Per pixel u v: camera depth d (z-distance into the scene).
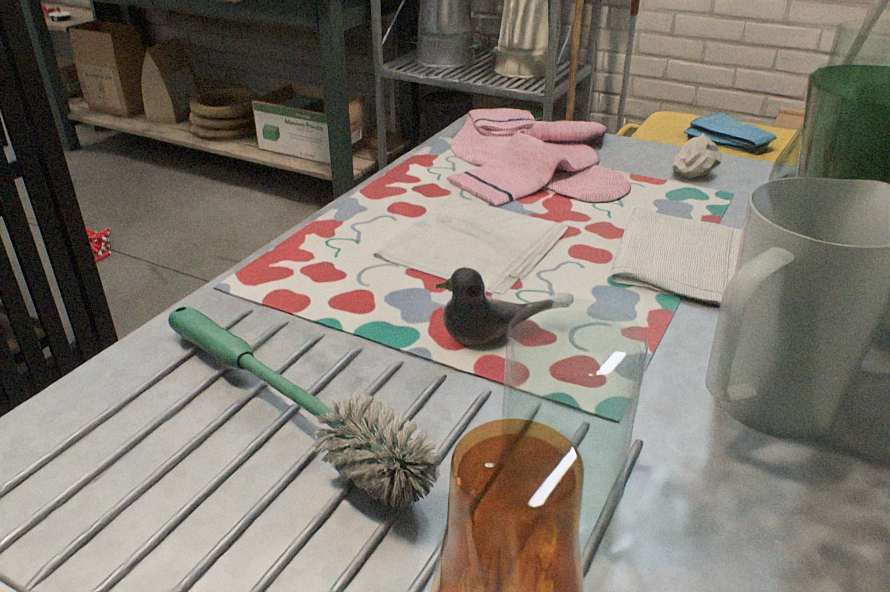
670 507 0.513
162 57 3.187
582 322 0.696
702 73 2.532
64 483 0.532
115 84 3.270
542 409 0.598
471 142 1.057
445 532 0.495
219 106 3.257
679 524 0.501
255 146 3.058
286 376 0.633
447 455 0.555
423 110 2.767
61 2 3.810
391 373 0.632
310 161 2.918
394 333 0.682
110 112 3.374
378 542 0.486
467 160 1.015
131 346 0.669
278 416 0.591
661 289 0.739
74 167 3.299
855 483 0.532
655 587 0.460
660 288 0.740
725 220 0.877
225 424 0.584
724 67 2.493
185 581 0.458
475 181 0.945
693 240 0.812
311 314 0.708
